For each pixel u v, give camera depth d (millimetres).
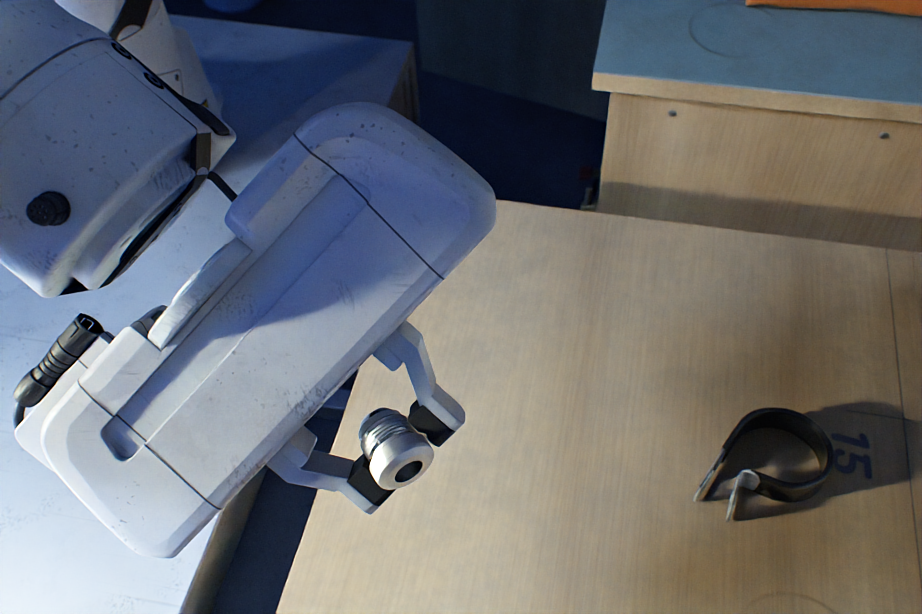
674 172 775
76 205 302
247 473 353
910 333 638
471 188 323
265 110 831
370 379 624
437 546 548
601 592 529
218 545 593
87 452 351
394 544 550
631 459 581
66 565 566
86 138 303
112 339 360
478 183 326
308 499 1469
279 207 322
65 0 626
